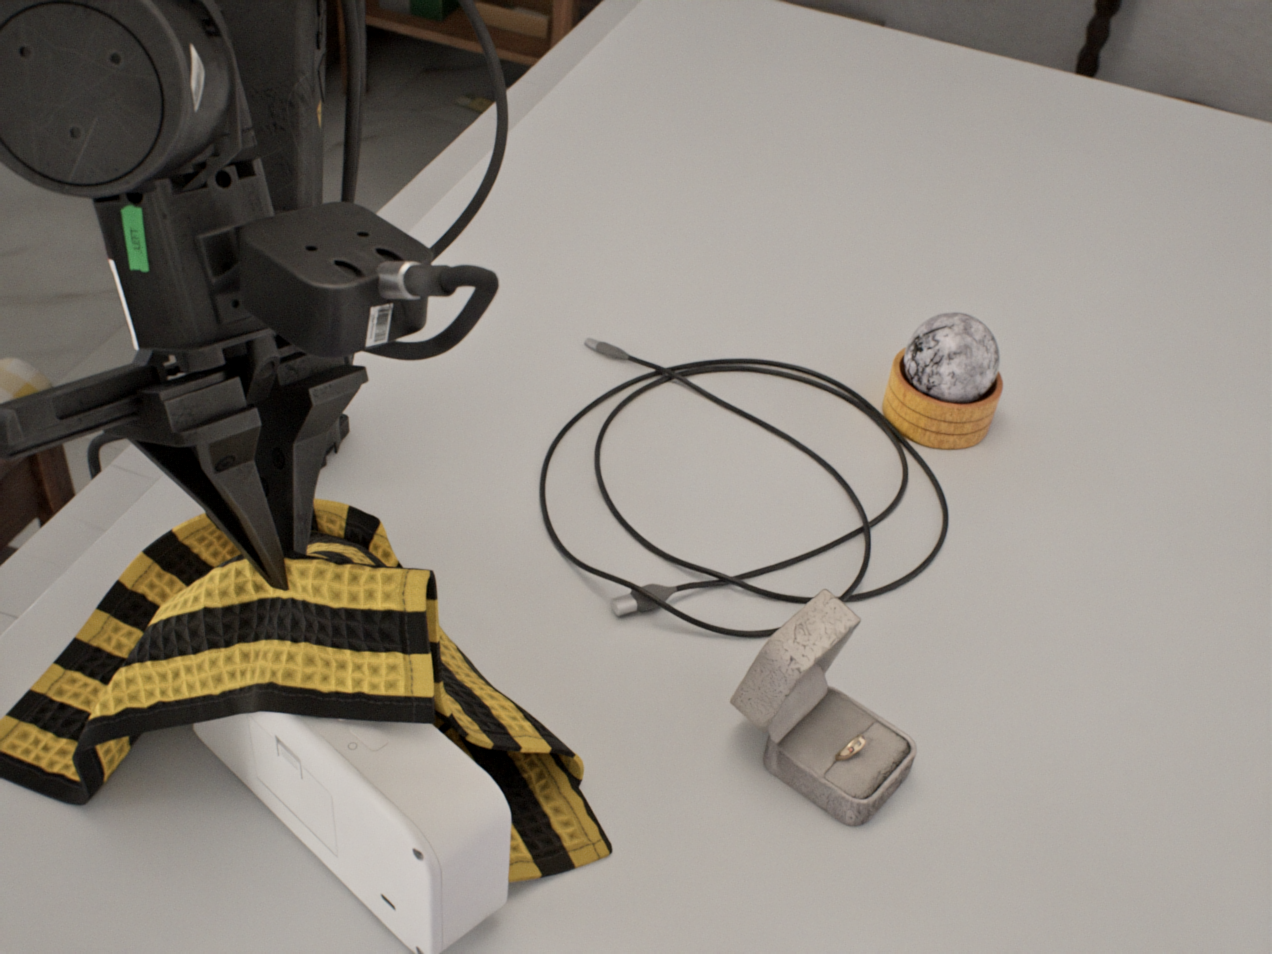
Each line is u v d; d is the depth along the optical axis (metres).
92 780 0.566
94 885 0.554
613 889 0.578
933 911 0.587
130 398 0.466
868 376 0.864
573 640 0.677
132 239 0.454
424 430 0.780
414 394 0.802
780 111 1.116
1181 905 0.603
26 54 0.379
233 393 0.473
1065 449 0.831
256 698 0.521
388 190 2.720
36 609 0.655
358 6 0.692
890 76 1.187
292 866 0.570
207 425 0.461
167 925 0.545
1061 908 0.595
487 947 0.553
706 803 0.615
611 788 0.615
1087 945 0.583
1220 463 0.838
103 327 2.307
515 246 0.929
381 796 0.500
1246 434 0.862
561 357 0.844
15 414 0.432
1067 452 0.829
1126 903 0.600
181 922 0.546
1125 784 0.649
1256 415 0.878
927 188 1.049
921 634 0.705
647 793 0.615
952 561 0.748
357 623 0.510
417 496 0.740
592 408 0.808
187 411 0.462
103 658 0.634
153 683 0.546
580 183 0.998
